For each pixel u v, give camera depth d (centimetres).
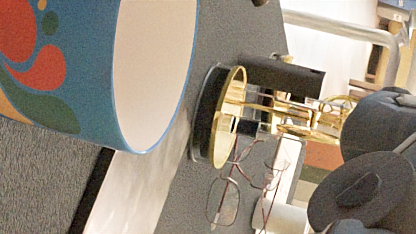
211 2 89.5
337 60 902.9
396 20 1173.9
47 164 60.8
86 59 33.7
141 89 41.3
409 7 1127.6
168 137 82.4
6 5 34.7
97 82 33.8
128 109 40.6
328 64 846.6
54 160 61.8
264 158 137.5
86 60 33.7
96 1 33.4
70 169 64.9
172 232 96.2
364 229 13.1
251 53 111.9
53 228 64.4
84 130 35.9
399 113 16.7
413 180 13.4
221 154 97.7
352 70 1055.9
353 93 1072.8
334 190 14.1
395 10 1152.3
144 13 41.8
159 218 90.2
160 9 41.6
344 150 17.5
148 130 39.8
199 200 104.3
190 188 99.1
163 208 90.7
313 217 13.8
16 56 34.8
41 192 60.9
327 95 892.2
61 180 63.8
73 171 65.5
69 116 35.5
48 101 35.3
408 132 16.3
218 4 92.1
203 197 105.9
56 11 33.9
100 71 33.6
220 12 93.6
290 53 643.8
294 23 290.1
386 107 17.0
